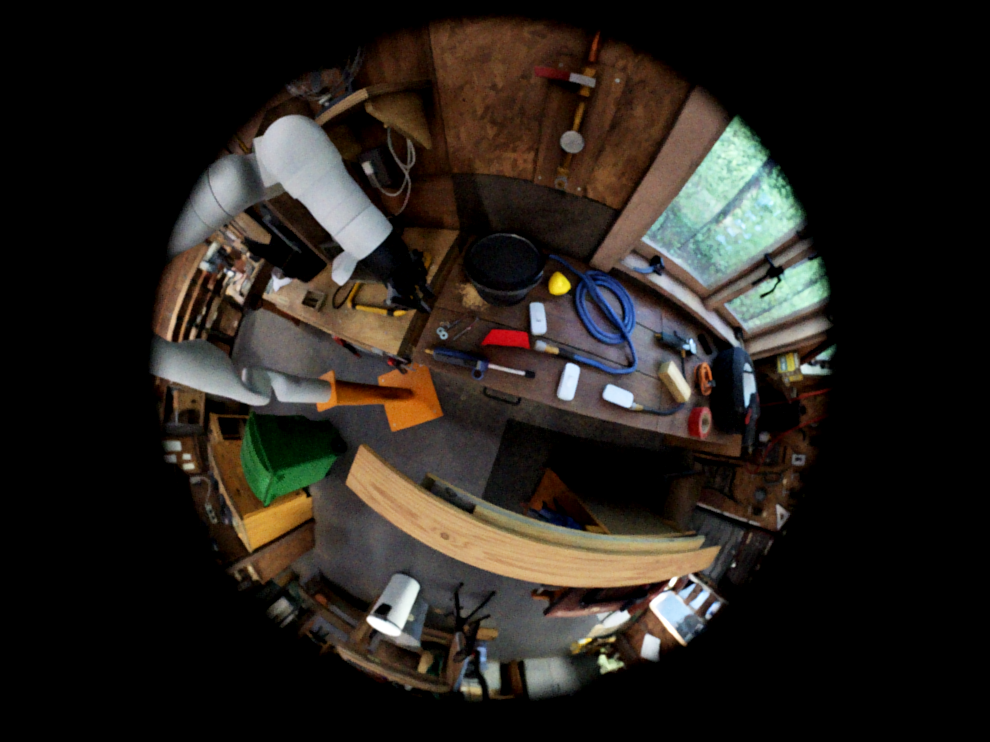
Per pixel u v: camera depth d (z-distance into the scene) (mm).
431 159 280
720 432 346
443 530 267
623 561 216
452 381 1292
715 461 807
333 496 1017
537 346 414
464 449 1178
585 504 585
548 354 432
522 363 427
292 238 326
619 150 153
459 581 844
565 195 314
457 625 414
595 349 434
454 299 468
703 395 391
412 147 218
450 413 1239
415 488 291
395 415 1218
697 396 393
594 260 463
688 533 253
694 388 399
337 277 157
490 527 271
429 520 272
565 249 489
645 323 454
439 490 323
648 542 247
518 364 427
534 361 428
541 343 415
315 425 1008
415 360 430
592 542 261
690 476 657
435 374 1304
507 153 247
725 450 520
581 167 223
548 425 1213
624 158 163
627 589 208
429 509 279
